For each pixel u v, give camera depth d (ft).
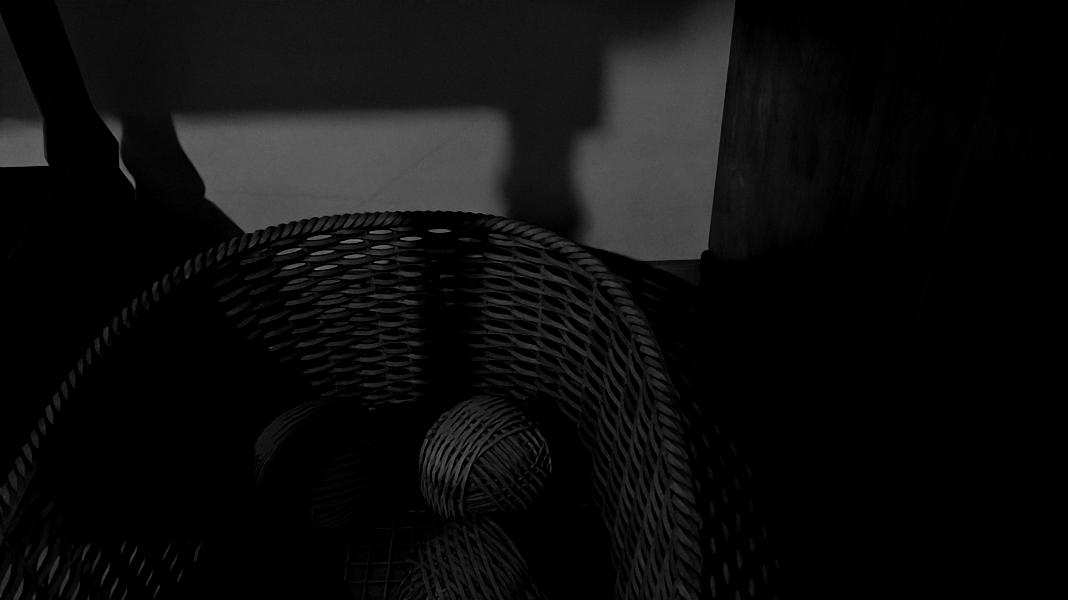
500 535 1.607
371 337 2.060
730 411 2.193
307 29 1.902
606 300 1.728
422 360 2.102
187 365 1.809
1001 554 0.835
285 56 1.937
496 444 1.766
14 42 1.718
